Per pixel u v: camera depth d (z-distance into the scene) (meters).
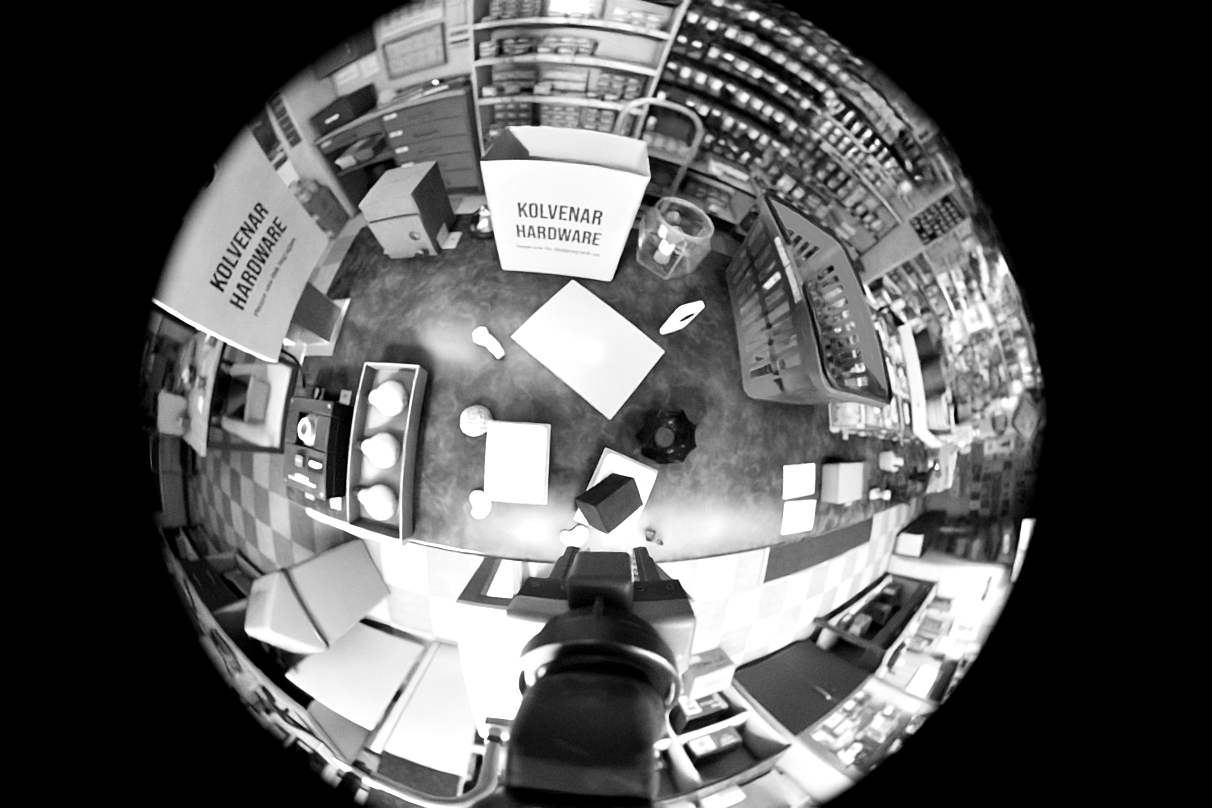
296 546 0.895
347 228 1.252
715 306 0.527
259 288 0.151
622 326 0.471
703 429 0.477
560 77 0.698
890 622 0.763
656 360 0.471
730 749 0.503
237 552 0.623
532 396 0.439
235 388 0.656
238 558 0.596
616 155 0.306
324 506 0.340
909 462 0.641
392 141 0.772
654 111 0.972
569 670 0.053
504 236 0.372
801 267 0.488
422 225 0.355
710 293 0.531
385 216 0.314
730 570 1.312
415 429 0.388
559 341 0.449
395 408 0.356
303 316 0.287
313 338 0.343
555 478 0.424
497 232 0.360
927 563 1.015
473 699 0.298
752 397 0.504
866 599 1.303
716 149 1.075
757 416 0.502
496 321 0.448
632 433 0.455
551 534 0.409
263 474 0.900
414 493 0.382
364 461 0.369
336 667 0.439
